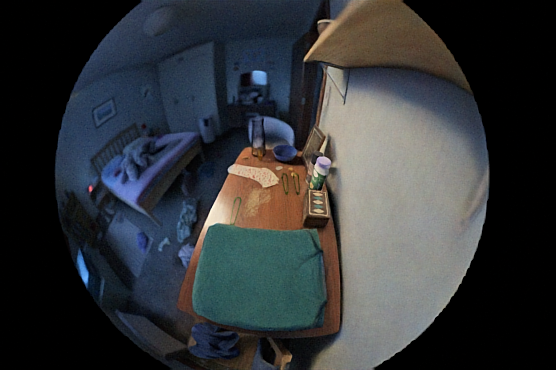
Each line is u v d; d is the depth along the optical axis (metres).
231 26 1.181
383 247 0.179
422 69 0.053
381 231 0.201
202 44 1.582
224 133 3.003
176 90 2.265
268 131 1.903
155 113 2.349
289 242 0.324
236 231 0.336
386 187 0.211
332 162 0.565
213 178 1.906
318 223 0.398
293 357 0.232
